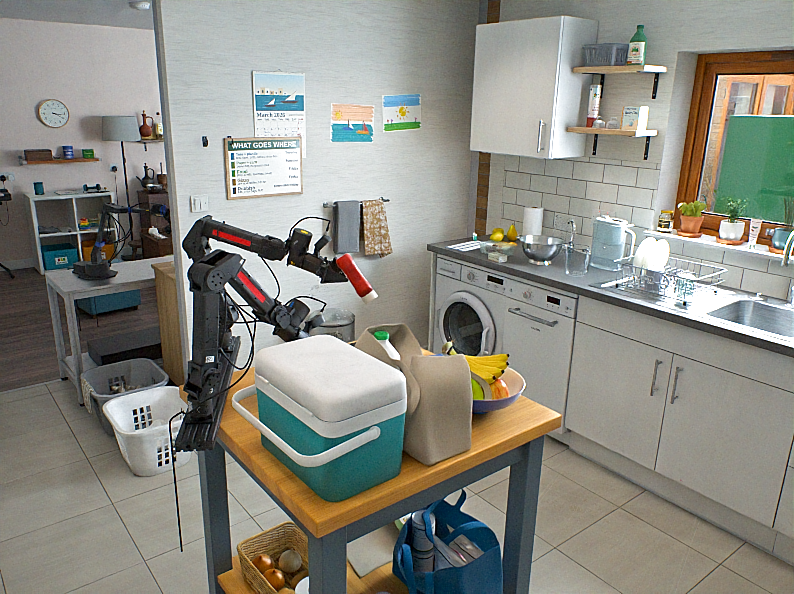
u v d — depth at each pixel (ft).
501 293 11.297
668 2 9.905
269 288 11.572
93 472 9.910
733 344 8.100
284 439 4.789
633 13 10.386
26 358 14.113
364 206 12.130
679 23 9.825
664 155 10.420
